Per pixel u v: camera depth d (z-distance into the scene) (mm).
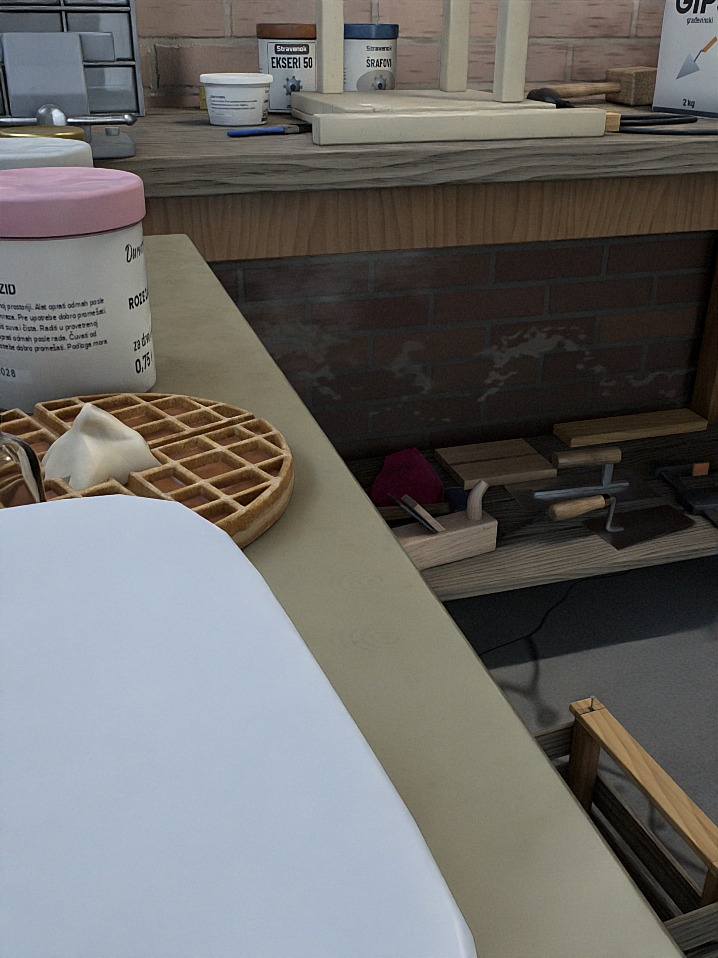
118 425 428
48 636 202
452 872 248
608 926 234
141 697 184
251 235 1174
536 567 1583
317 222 1192
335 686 317
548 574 1569
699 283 2107
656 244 2032
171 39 1585
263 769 167
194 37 1594
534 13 1747
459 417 2068
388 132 1158
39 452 456
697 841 1022
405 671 324
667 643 1749
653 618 1821
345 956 134
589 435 2029
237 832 154
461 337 1986
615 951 228
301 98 1401
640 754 1142
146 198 1066
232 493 418
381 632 345
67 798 160
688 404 2243
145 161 1046
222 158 1069
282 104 1497
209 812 158
